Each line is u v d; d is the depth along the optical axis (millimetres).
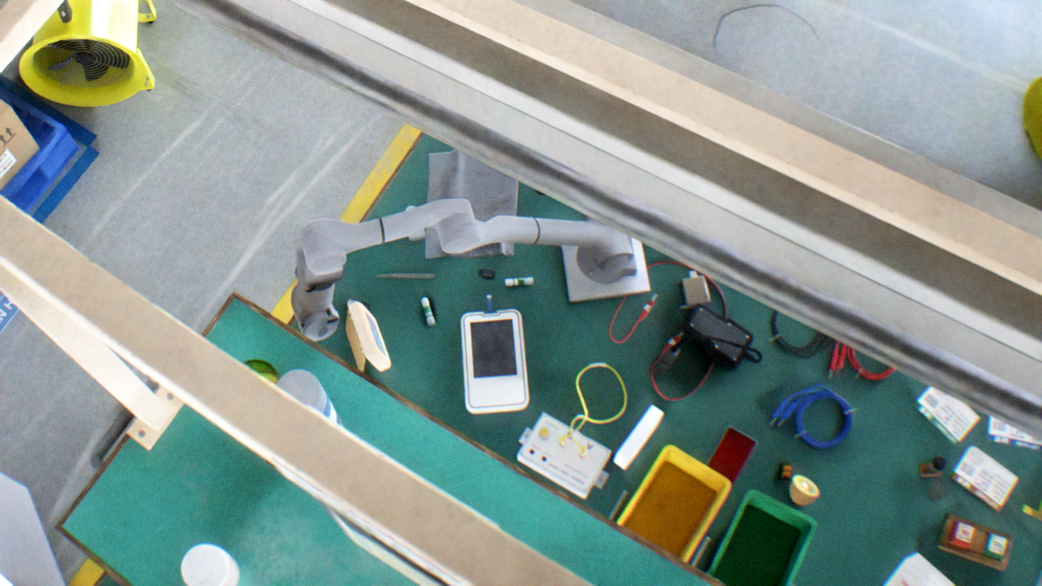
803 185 921
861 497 1622
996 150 2632
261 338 1702
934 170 895
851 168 897
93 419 2795
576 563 1390
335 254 1703
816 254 912
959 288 827
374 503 648
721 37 3055
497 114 1091
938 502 1577
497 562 609
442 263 2073
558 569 598
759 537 1630
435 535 627
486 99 1093
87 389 2851
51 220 3194
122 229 3126
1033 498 1530
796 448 1702
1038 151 2528
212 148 3224
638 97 996
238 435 720
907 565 1531
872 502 1611
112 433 1721
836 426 1704
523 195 2119
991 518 1534
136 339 750
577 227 1852
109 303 771
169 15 3559
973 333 832
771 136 935
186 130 3281
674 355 1793
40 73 3269
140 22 3568
